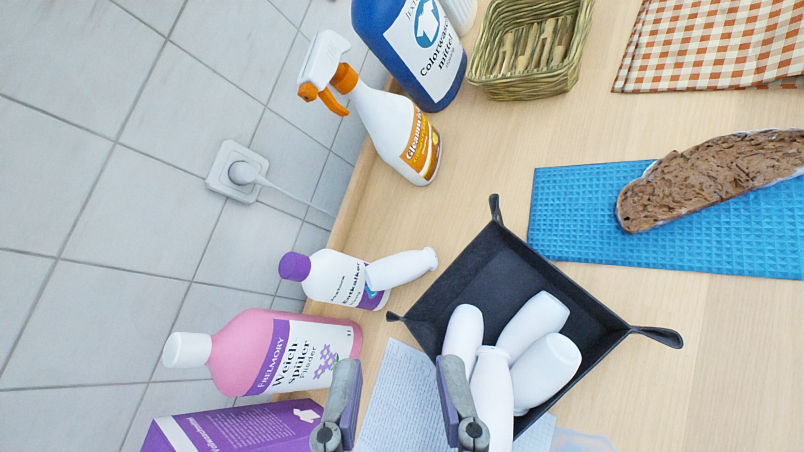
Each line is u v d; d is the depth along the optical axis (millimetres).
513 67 525
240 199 522
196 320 507
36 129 351
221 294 531
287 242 612
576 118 447
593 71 454
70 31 359
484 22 509
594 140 424
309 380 452
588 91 449
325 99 380
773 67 334
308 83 351
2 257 346
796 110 325
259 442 383
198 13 448
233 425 401
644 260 353
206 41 461
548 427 355
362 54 683
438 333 450
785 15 343
